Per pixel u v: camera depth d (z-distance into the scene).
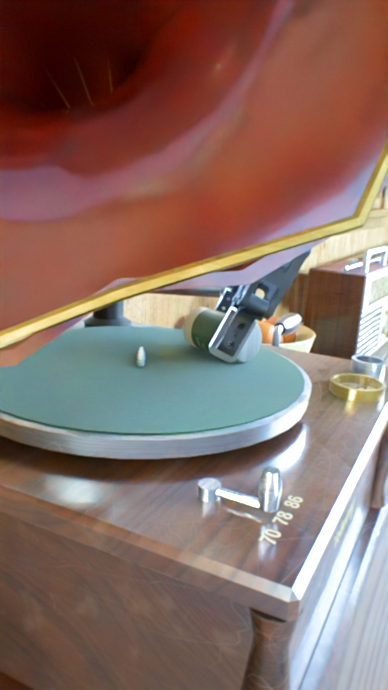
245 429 0.325
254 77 0.229
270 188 0.208
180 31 0.290
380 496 0.552
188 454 0.313
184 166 0.221
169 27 0.315
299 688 0.345
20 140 0.269
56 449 0.310
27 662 0.326
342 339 1.040
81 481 0.296
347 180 0.200
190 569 0.242
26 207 0.224
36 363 0.412
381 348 1.240
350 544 0.458
